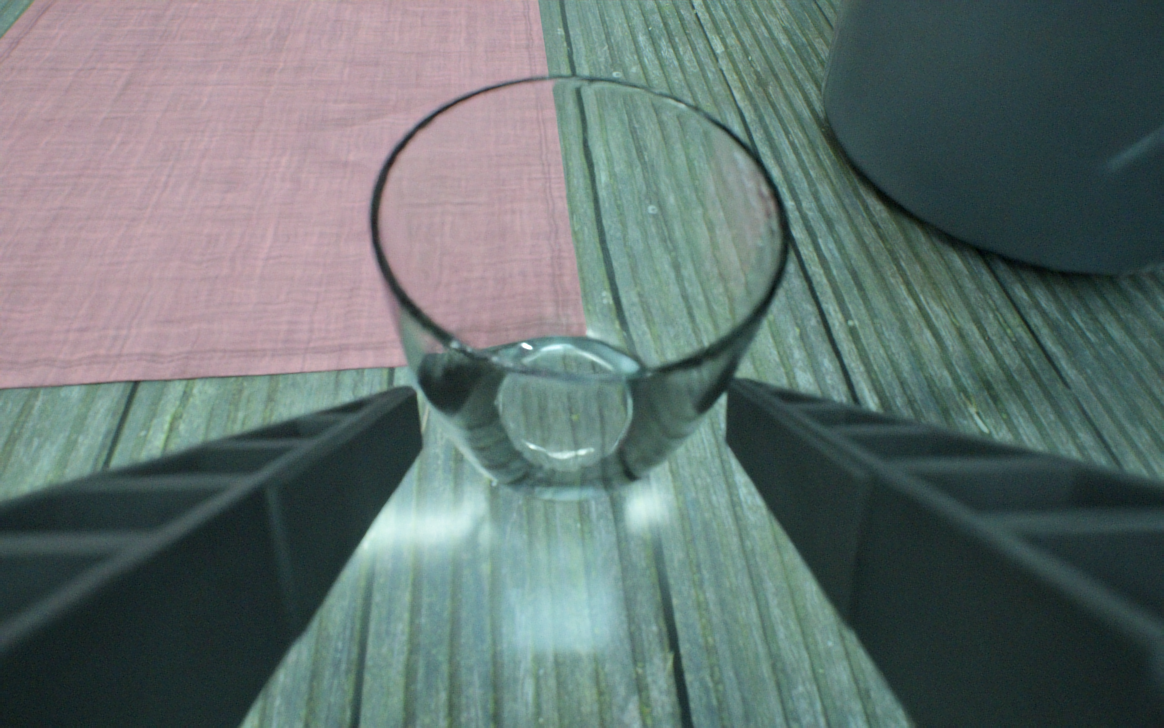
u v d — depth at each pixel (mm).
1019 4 154
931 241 234
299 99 256
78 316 185
